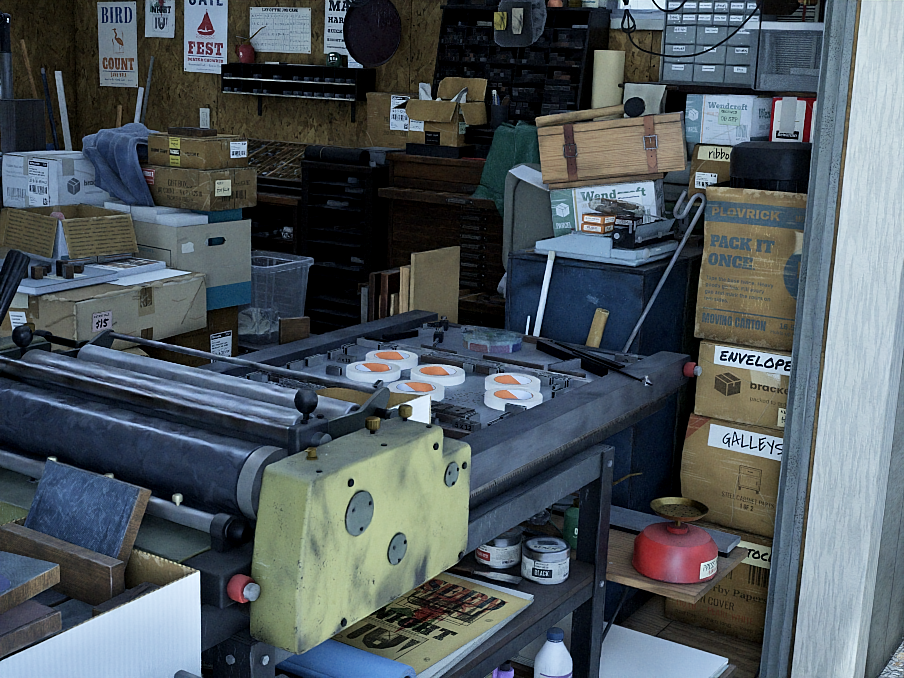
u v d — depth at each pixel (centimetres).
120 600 153.1
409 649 220.7
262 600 160.1
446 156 517.8
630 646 292.2
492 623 232.0
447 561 186.6
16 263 212.6
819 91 273.0
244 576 158.7
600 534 259.4
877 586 306.8
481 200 498.2
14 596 136.4
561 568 254.9
